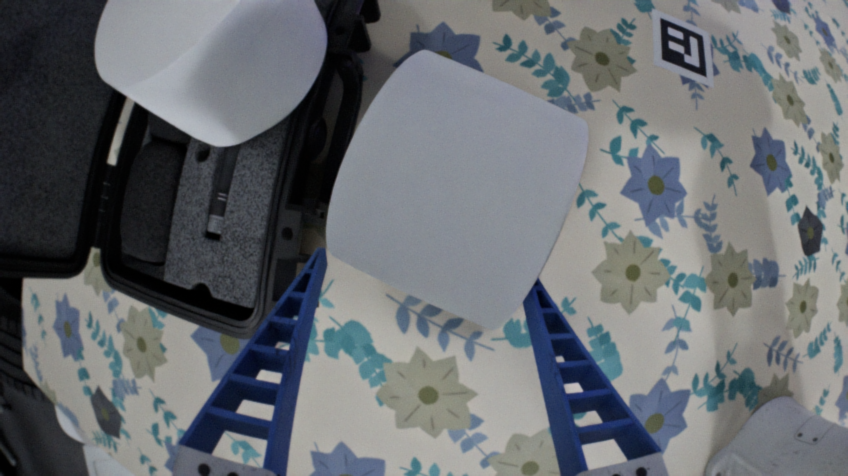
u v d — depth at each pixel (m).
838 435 0.175
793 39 0.394
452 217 0.146
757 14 0.388
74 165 0.141
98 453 0.278
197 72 0.126
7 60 0.061
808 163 0.345
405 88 0.153
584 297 0.274
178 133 0.204
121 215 0.174
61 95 0.118
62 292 0.189
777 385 0.279
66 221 0.135
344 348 0.241
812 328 0.300
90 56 0.138
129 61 0.108
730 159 0.324
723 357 0.278
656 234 0.294
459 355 0.252
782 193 0.327
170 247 0.186
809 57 0.393
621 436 0.119
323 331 0.241
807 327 0.299
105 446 0.160
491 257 0.149
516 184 0.148
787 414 0.242
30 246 0.096
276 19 0.151
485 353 0.255
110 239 0.173
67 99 0.124
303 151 0.238
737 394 0.272
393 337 0.248
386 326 0.249
